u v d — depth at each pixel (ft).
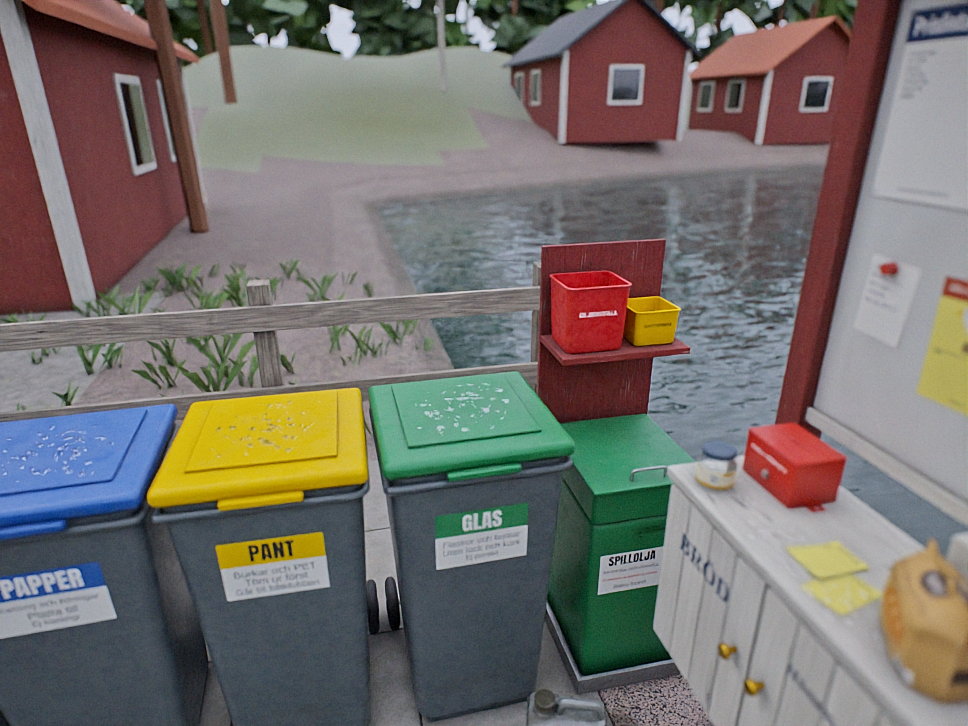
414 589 5.314
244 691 5.402
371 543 8.619
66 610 4.671
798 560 3.518
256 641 5.195
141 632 4.926
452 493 4.980
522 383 6.085
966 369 3.322
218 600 4.943
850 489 12.269
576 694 6.388
